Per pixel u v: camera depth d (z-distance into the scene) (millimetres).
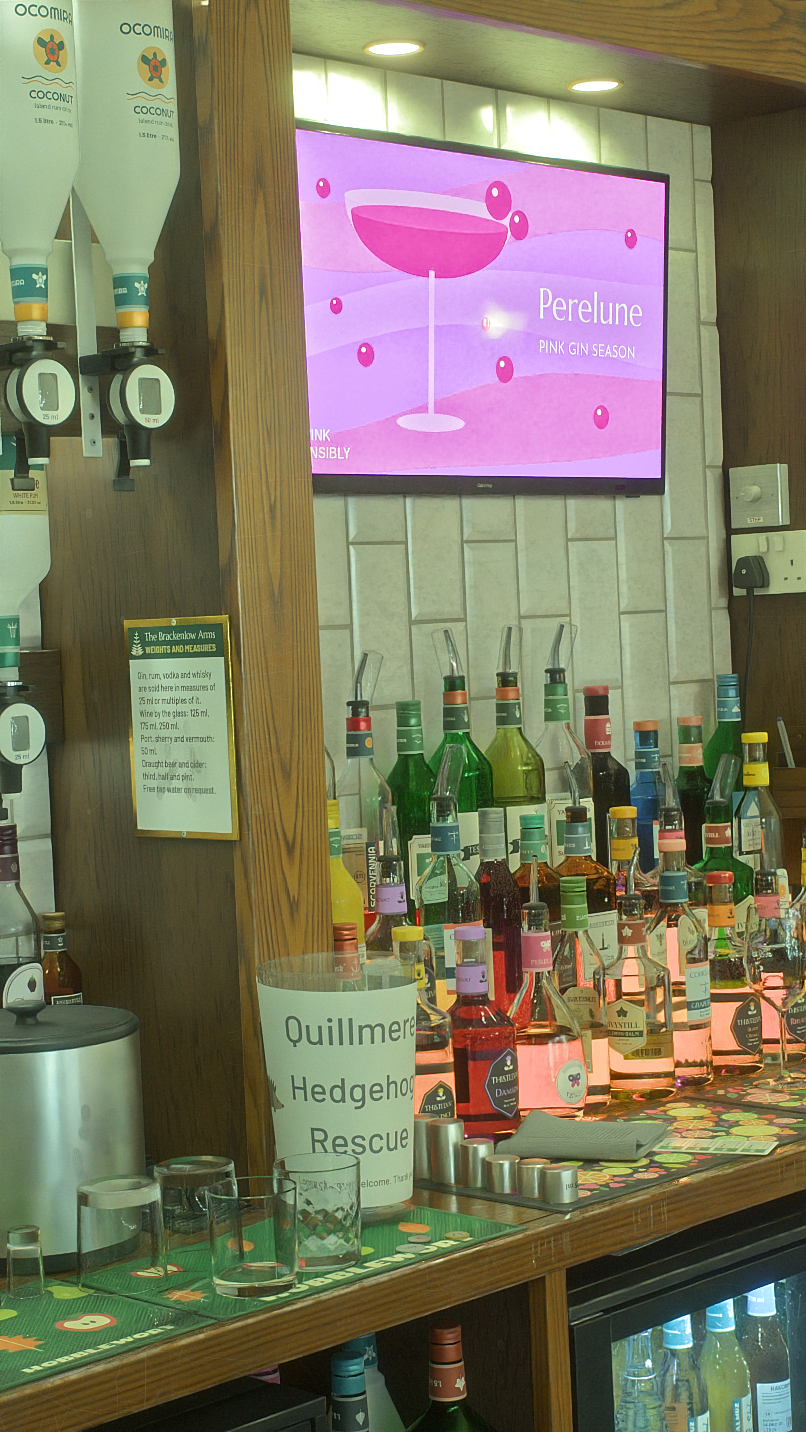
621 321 3291
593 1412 2449
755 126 3480
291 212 2513
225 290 2450
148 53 2384
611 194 3260
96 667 2629
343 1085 2363
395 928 2704
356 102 3029
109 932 2639
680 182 3479
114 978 2637
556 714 3188
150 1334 2064
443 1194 2522
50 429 2350
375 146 2948
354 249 2934
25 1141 2266
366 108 3041
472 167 3069
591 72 3145
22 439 2366
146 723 2562
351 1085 2364
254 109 2479
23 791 2666
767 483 3470
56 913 2643
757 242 3488
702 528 3508
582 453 3251
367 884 2920
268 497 2488
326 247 2902
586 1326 2442
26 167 2296
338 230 2914
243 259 2467
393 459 3002
